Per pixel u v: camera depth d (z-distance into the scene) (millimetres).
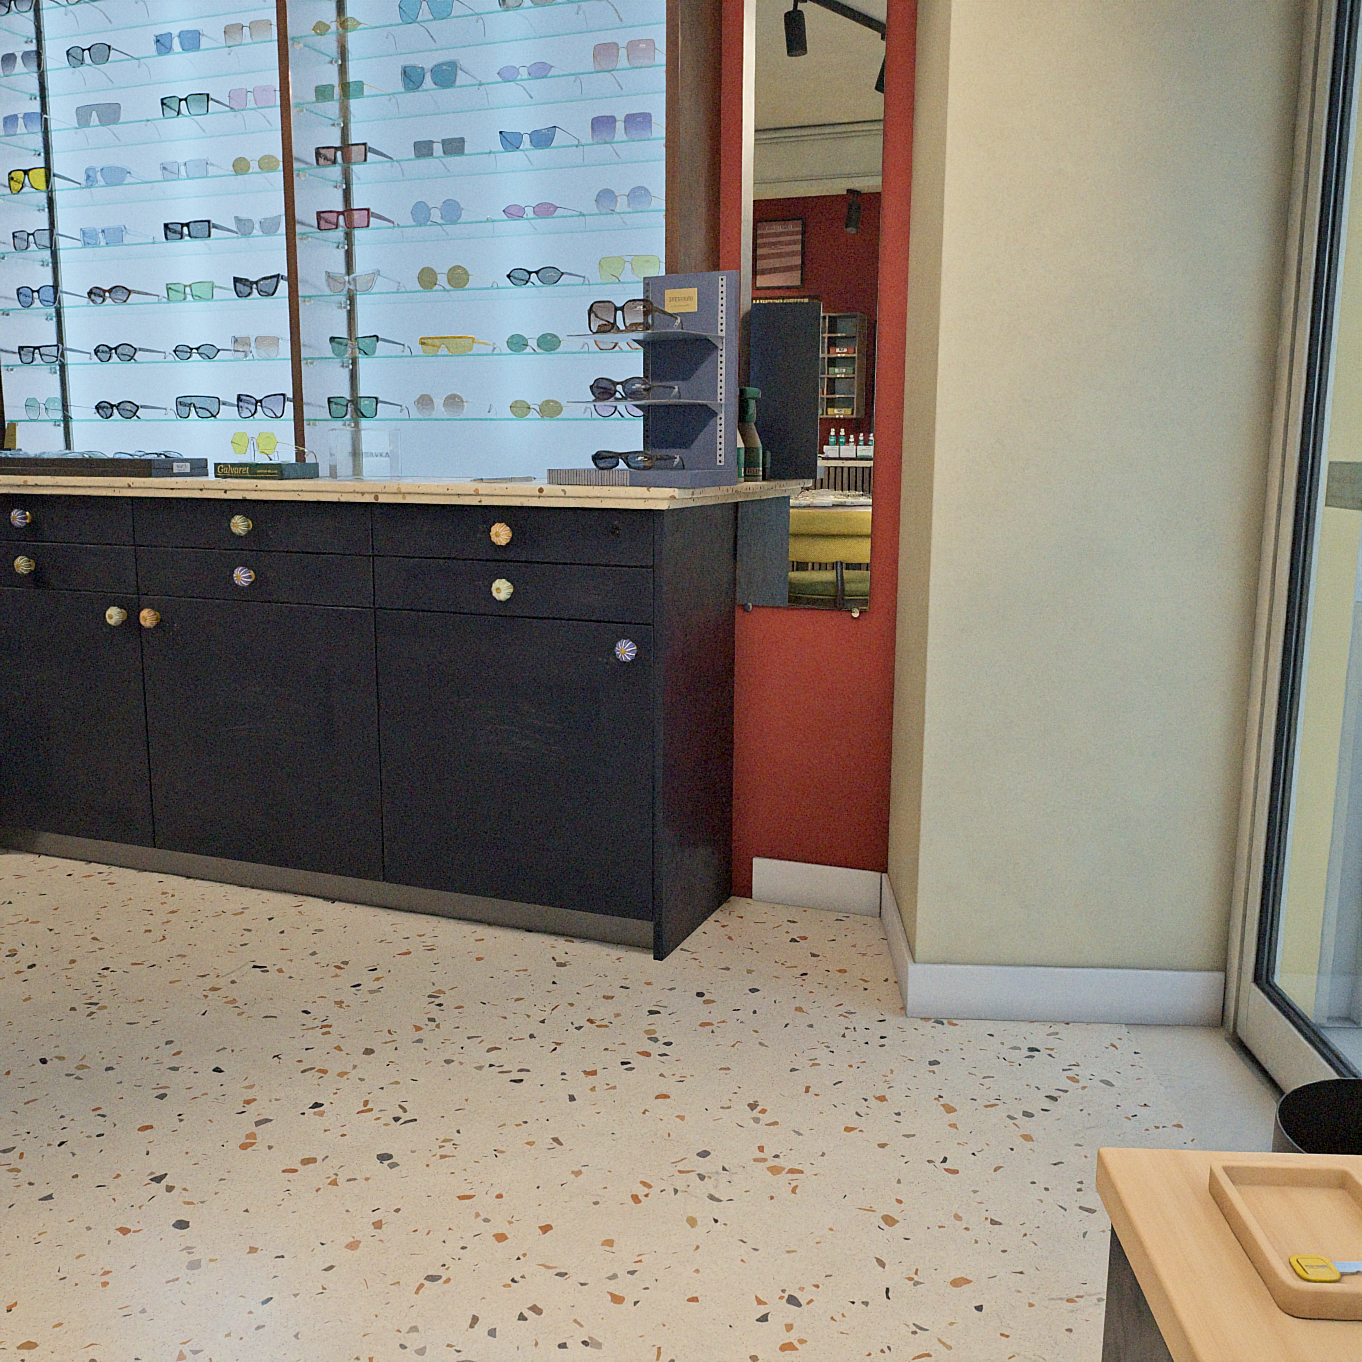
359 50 2933
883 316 2645
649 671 2505
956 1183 1819
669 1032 2283
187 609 2888
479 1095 2058
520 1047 2223
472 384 2965
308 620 2774
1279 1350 668
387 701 2735
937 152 2200
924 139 2382
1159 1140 1935
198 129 3121
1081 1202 1774
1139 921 2302
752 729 2893
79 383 3376
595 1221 1725
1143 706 2236
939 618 2229
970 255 2124
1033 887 2302
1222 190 2085
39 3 3219
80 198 3280
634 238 2770
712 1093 2069
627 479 2427
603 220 2789
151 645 2942
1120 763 2255
